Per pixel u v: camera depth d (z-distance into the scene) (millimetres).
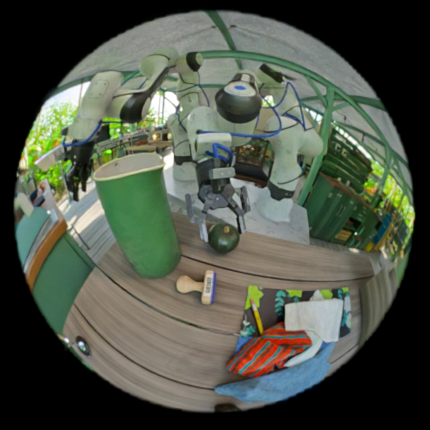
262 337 115
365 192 992
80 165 167
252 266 249
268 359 69
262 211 493
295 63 442
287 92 272
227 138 198
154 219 145
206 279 187
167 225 175
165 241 177
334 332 75
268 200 463
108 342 66
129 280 185
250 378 54
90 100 79
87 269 226
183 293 190
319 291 179
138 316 135
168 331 128
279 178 395
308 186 1413
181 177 659
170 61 187
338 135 817
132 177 101
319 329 91
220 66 1255
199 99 4474
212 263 249
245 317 160
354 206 897
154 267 182
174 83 2518
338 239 1297
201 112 247
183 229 316
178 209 1643
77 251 196
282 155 341
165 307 163
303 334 88
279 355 68
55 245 113
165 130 4017
